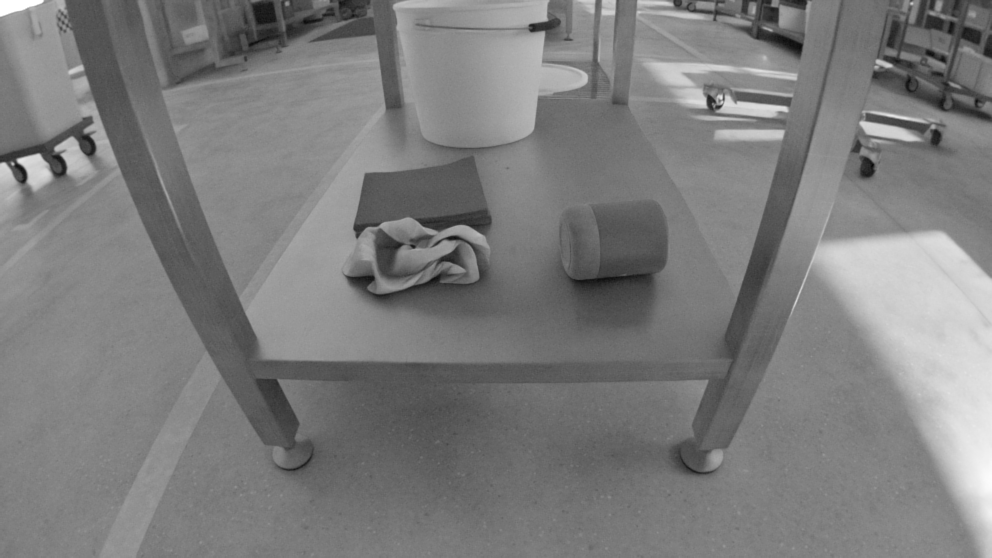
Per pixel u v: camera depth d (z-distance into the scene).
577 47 2.647
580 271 0.523
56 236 1.132
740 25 4.001
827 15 0.262
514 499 0.565
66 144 1.937
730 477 0.575
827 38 0.268
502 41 0.745
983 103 2.373
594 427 0.645
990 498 0.496
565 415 0.662
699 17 4.251
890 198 1.194
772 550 0.494
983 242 1.026
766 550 0.495
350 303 0.537
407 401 0.684
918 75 2.193
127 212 1.206
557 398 0.685
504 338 0.491
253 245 1.020
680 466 0.593
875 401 0.651
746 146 1.436
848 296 0.850
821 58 0.279
